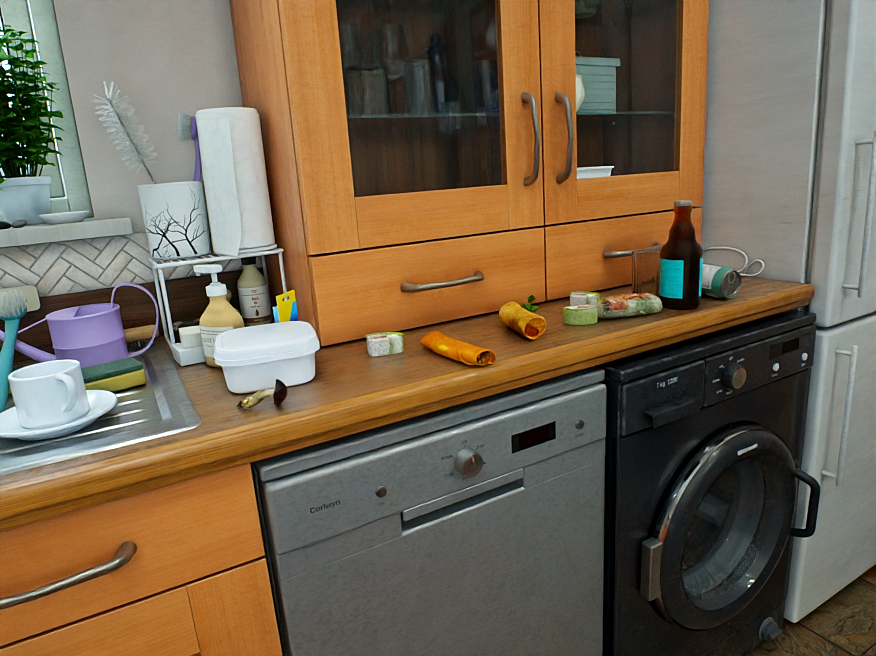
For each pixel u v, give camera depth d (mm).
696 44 1360
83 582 674
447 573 934
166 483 690
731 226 1445
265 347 828
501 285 1211
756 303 1188
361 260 1050
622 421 1036
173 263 1030
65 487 630
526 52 1138
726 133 1411
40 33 1187
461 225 1139
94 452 684
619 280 1375
